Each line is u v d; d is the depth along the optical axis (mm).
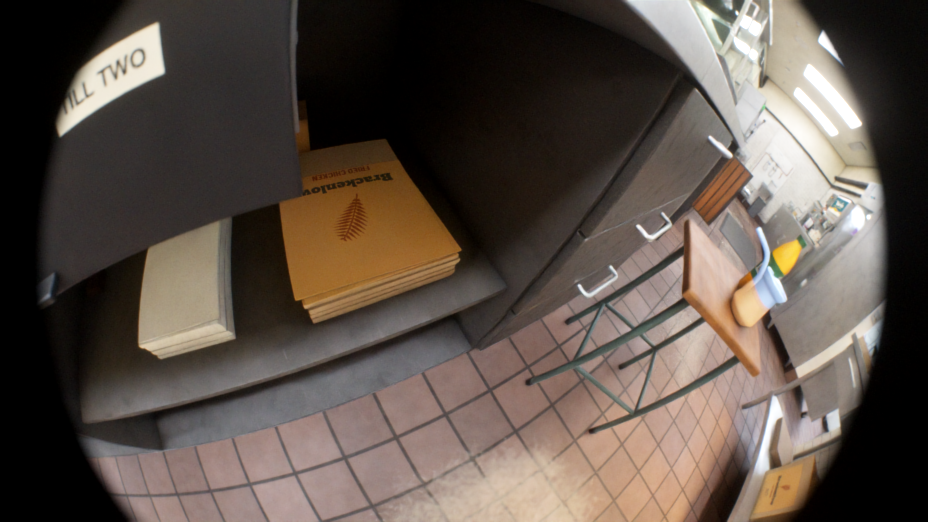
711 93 188
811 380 875
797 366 1059
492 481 616
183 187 61
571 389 849
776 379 1127
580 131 299
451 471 616
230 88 51
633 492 617
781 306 1287
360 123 760
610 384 888
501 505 569
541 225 408
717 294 377
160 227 63
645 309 1172
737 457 698
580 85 273
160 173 51
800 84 1365
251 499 390
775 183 3205
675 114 200
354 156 543
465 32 397
